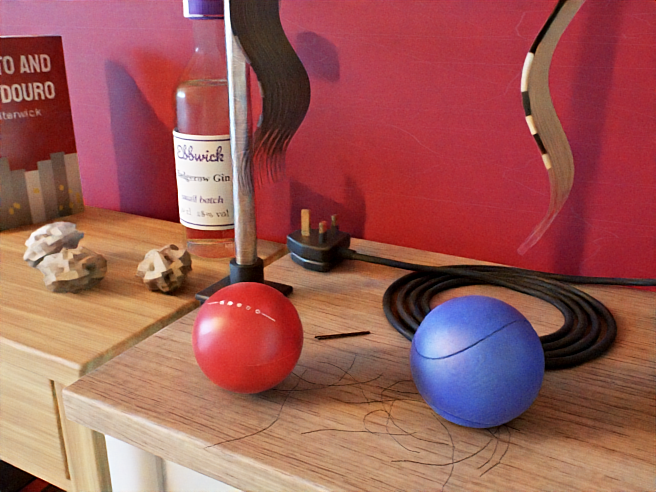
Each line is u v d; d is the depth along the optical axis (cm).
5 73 66.2
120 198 79.8
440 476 30.4
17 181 69.7
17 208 70.4
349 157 62.7
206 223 59.5
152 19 69.0
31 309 51.6
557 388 37.5
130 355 40.9
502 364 30.9
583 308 46.9
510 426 34.0
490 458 31.5
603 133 51.2
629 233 52.6
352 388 37.4
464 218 59.0
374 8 57.0
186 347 41.9
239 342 33.4
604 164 51.8
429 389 32.6
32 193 71.3
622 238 52.9
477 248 59.3
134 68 72.3
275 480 30.9
